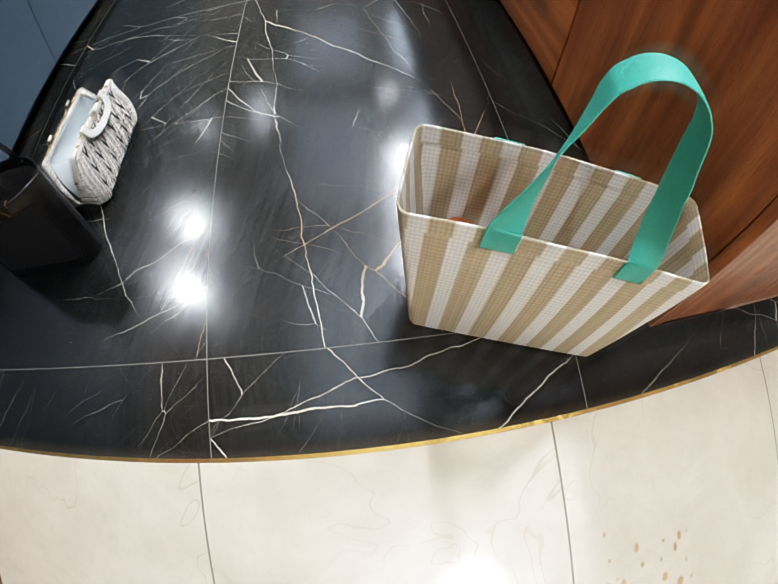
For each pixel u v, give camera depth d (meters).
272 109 1.008
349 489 0.678
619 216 0.615
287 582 0.605
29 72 0.920
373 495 0.675
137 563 0.590
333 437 0.713
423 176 0.641
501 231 0.476
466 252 0.538
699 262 0.499
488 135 0.987
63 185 0.810
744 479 0.658
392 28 1.162
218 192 0.905
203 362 0.756
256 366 0.758
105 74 1.108
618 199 0.581
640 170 0.667
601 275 0.514
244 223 0.874
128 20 1.253
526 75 1.092
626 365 0.770
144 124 0.998
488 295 0.623
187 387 0.736
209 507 0.651
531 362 0.772
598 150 0.794
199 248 0.849
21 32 0.816
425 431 0.721
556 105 1.047
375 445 0.709
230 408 0.725
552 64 0.900
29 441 0.660
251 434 0.709
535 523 0.654
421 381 0.756
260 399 0.734
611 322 0.617
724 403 0.732
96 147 0.816
